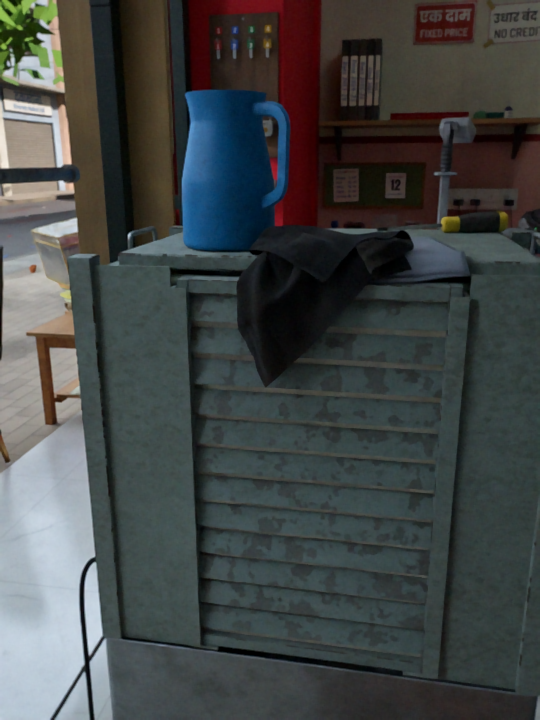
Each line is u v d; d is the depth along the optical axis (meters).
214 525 0.864
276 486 0.837
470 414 0.757
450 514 0.790
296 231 0.777
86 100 1.201
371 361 0.770
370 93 2.593
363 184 2.869
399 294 0.731
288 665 0.899
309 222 2.840
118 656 0.951
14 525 2.157
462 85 2.697
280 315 0.748
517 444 0.757
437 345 0.746
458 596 0.828
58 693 1.478
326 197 2.914
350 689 0.892
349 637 0.878
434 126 2.694
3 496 2.344
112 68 1.137
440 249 0.810
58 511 2.241
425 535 0.816
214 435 0.828
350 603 0.867
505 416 0.750
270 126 2.048
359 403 0.784
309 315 0.751
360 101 2.608
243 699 0.931
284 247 0.747
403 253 0.741
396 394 0.765
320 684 0.899
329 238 0.752
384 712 0.892
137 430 0.844
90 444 0.855
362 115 2.622
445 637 0.849
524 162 2.737
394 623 0.857
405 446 0.786
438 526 0.797
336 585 0.858
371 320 0.747
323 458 0.815
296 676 0.902
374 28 2.696
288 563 0.870
